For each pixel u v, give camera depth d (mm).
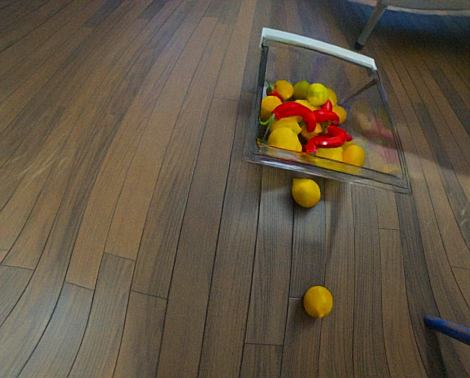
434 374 395
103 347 365
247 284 456
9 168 512
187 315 416
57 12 891
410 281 476
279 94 611
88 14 909
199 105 657
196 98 669
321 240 511
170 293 433
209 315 421
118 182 528
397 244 519
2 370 343
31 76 681
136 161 558
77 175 525
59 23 852
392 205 570
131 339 379
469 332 368
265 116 532
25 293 390
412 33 1157
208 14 954
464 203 601
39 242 438
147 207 509
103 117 614
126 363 357
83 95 652
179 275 451
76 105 630
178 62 747
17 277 401
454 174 653
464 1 732
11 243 429
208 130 618
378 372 385
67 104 630
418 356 404
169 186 537
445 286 476
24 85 657
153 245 473
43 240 441
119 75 702
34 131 573
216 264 469
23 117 594
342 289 462
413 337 419
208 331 406
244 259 479
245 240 497
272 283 461
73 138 573
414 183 614
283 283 462
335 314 435
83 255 441
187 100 663
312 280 468
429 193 604
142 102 648
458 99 870
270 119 495
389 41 1065
